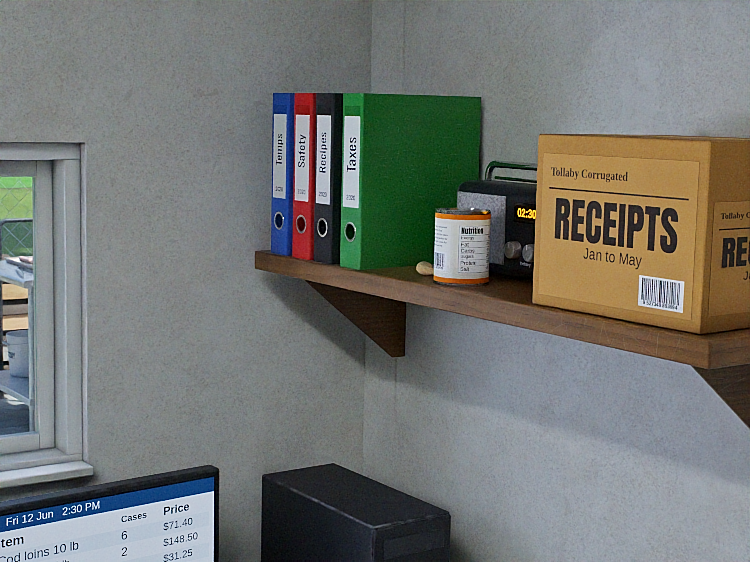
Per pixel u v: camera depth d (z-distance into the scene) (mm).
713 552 1981
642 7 2037
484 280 2035
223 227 2495
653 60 2025
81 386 2394
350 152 2207
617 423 2132
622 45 2076
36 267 2379
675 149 1631
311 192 2319
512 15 2286
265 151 2528
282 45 2522
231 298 2523
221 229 2493
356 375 2714
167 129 2404
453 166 2315
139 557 2246
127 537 2227
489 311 1912
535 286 1845
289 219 2389
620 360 2119
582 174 1759
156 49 2373
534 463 2305
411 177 2255
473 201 2138
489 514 2415
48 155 2306
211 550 2339
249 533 2610
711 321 1628
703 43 1942
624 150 1698
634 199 1689
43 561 2133
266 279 2563
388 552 2259
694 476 2004
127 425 2428
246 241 2527
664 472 2054
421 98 2249
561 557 2261
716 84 1927
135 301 2408
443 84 2456
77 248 2358
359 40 2622
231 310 2526
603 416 2158
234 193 2500
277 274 2576
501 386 2367
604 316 1746
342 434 2712
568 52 2177
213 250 2488
